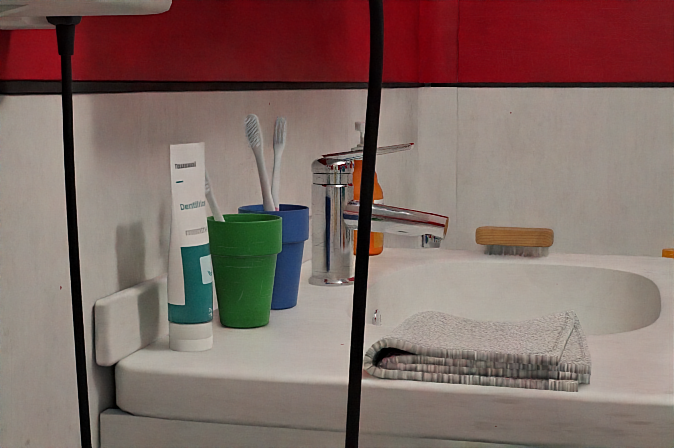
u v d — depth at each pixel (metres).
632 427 0.818
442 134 2.267
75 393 0.887
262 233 1.028
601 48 2.184
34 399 0.827
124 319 0.932
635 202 2.200
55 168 0.847
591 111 2.201
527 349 0.856
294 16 1.415
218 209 1.035
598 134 2.202
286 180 1.401
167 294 0.965
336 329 1.043
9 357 0.792
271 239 1.035
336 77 1.616
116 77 0.941
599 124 2.200
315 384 0.871
